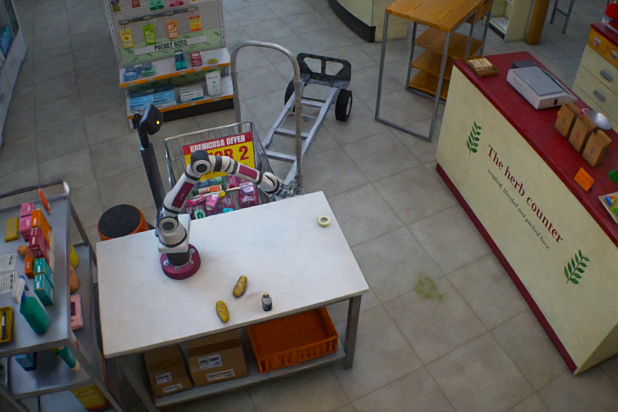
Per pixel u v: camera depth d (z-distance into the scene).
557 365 2.630
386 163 3.793
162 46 3.921
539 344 2.731
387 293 2.988
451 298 2.964
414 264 3.141
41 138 3.970
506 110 2.741
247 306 2.025
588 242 2.285
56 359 2.008
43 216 1.948
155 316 1.973
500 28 5.278
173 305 2.014
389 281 3.049
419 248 3.231
